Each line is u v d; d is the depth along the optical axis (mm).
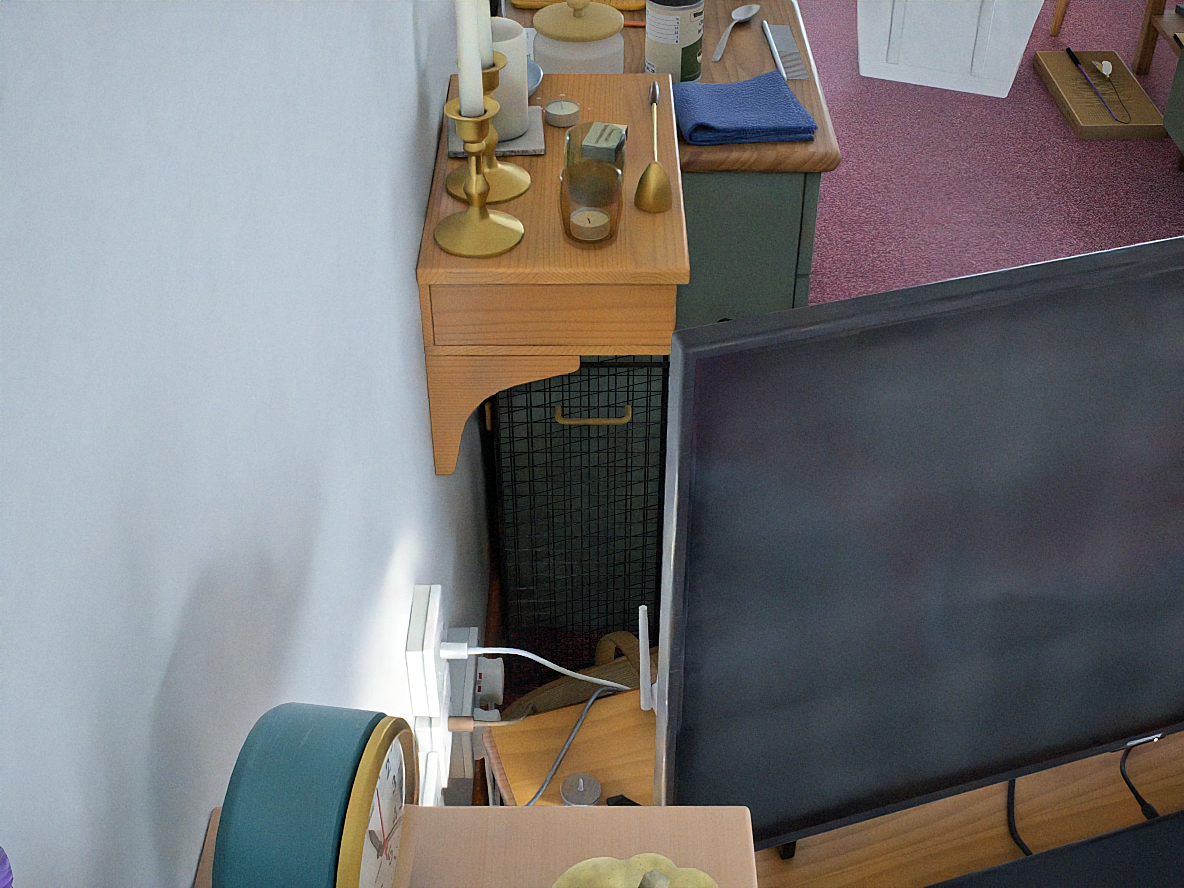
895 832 1362
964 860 1338
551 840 607
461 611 1792
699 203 1844
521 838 608
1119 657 1264
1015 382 1015
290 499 784
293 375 792
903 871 1329
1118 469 1108
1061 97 3773
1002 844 1352
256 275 706
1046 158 3572
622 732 1457
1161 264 991
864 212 3367
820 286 3119
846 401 975
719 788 1195
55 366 442
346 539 961
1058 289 974
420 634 1271
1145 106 3715
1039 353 1005
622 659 2103
